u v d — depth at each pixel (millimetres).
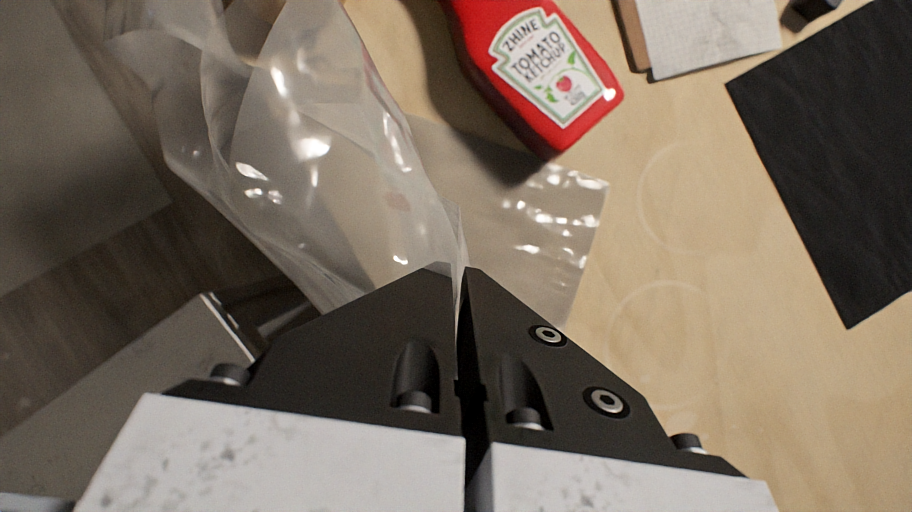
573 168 395
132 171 1107
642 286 403
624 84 396
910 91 416
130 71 1094
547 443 70
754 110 405
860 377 423
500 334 97
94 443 374
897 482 429
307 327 85
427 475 61
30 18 1078
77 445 373
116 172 1104
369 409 69
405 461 61
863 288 419
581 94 342
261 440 60
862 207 416
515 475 63
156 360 375
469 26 343
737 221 408
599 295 401
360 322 90
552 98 341
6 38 1075
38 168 1090
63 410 371
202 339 378
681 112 401
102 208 1104
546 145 347
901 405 427
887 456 427
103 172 1102
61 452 372
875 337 422
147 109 1100
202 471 56
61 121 1091
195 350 377
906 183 419
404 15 379
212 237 1122
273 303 506
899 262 420
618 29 394
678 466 72
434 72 383
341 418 66
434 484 60
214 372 69
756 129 406
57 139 1091
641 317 404
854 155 413
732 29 389
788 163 409
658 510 64
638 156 399
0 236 1089
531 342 97
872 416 425
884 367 424
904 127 417
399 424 67
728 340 411
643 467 68
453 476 61
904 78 415
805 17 403
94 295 1105
